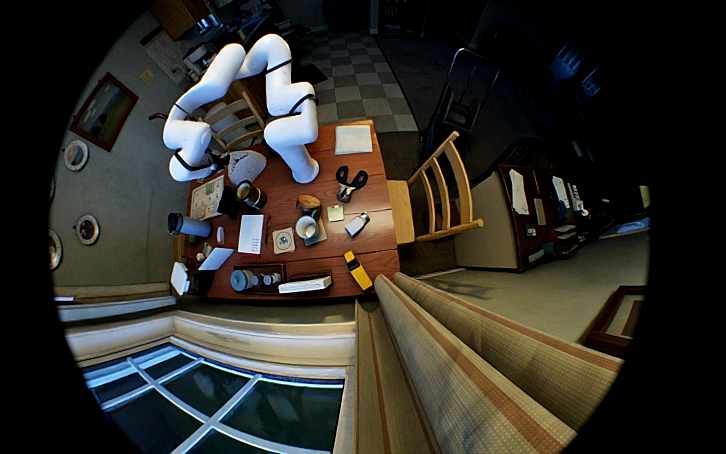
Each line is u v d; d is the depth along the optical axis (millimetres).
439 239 1373
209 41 693
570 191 584
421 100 1605
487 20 1016
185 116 260
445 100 922
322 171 728
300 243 689
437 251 1360
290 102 397
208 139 292
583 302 147
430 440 58
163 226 847
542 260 577
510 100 1568
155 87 496
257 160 706
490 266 871
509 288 491
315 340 435
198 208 746
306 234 677
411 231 961
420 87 1643
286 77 374
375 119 1590
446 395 51
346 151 729
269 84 368
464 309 127
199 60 683
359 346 219
